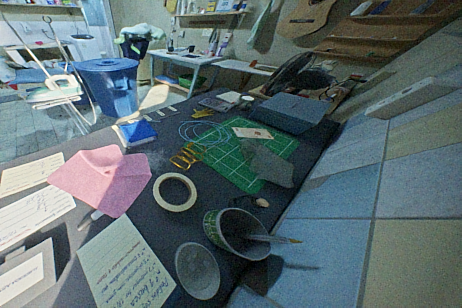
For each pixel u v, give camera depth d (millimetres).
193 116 576
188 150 429
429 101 280
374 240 140
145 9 2570
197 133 499
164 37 2340
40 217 282
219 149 432
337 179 262
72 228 268
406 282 104
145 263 224
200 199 312
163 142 461
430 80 279
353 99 783
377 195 181
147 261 226
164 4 2151
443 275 96
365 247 141
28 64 1217
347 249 149
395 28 950
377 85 699
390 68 843
